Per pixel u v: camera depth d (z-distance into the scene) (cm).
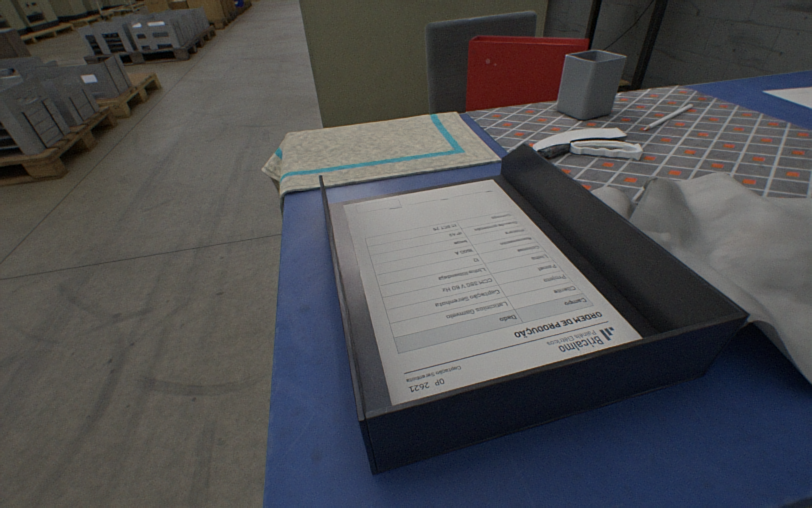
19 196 218.1
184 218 190.9
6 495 93.3
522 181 48.8
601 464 24.2
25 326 137.6
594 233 37.1
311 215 49.1
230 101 346.2
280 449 25.9
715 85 83.2
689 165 54.7
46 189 223.5
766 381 28.2
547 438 25.7
